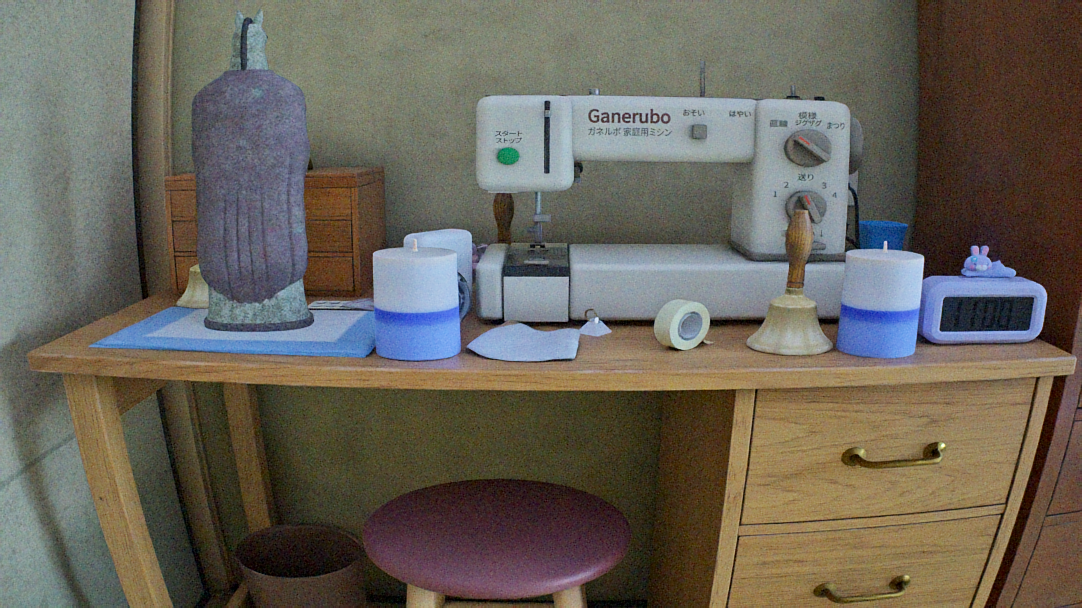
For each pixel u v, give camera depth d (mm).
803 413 764
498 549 877
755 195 899
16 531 784
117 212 1101
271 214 829
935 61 1117
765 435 769
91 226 1027
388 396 1299
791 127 874
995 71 941
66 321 959
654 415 1307
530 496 1023
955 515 792
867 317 756
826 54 1191
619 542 895
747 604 812
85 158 1001
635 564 1367
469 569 828
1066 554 842
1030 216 880
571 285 886
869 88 1201
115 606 977
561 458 1322
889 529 794
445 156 1222
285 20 1177
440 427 1310
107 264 1074
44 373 897
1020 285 778
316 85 1199
